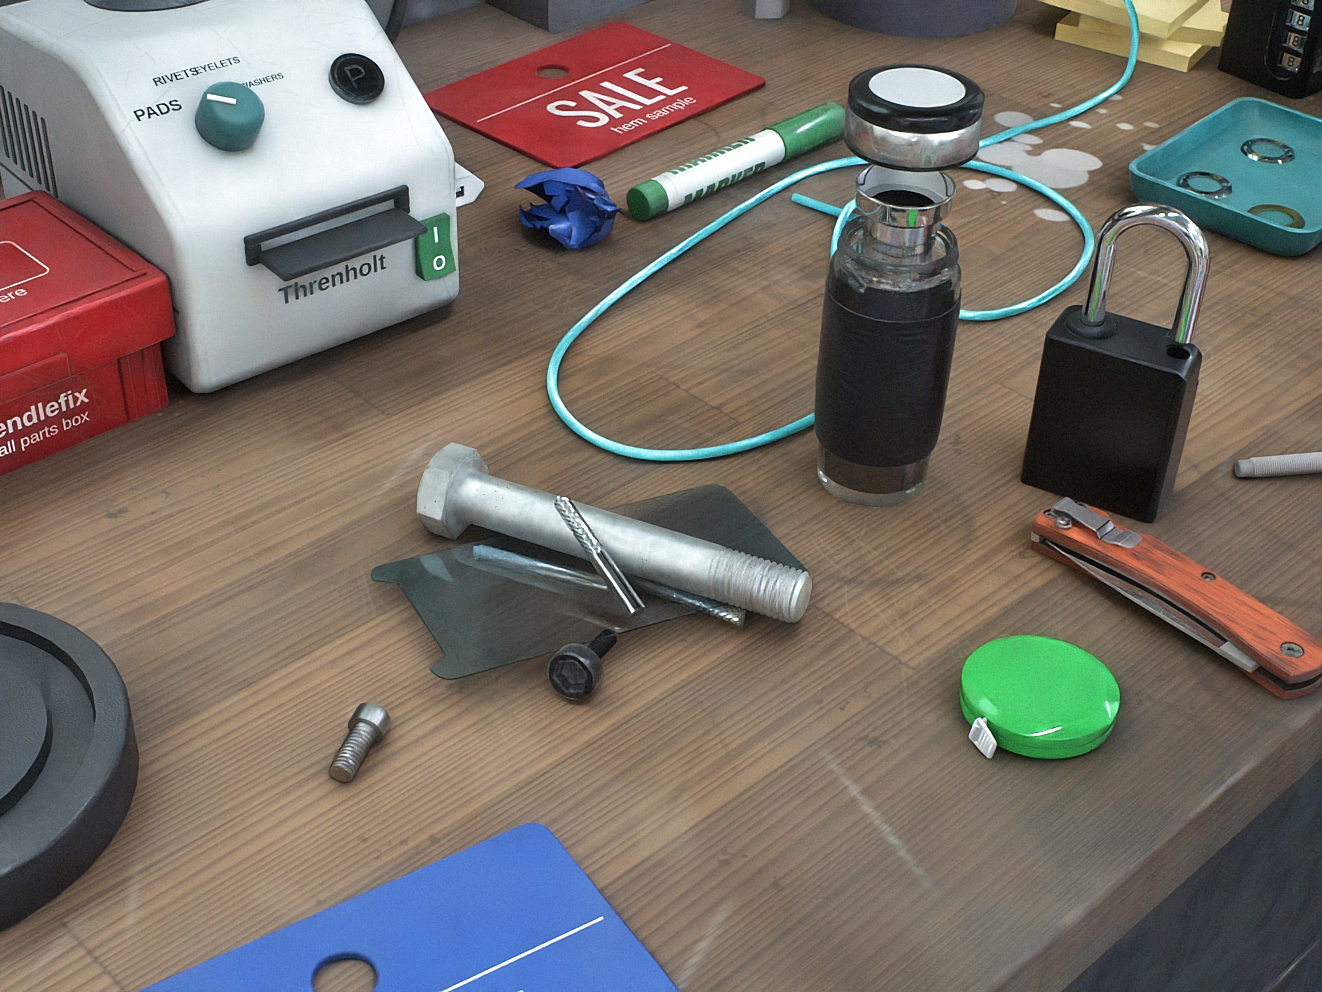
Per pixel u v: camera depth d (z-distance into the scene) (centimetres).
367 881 54.9
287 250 72.0
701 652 63.4
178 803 57.1
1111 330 67.7
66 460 71.1
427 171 75.2
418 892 54.2
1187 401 67.7
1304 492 71.7
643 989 51.7
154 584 65.4
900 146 61.3
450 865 55.1
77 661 58.9
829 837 56.8
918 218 63.4
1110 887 55.6
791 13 108.0
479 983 51.7
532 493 66.2
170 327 71.8
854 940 53.6
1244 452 73.8
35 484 69.9
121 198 71.9
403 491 70.2
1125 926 57.9
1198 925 69.3
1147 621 65.3
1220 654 63.3
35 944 52.7
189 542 67.4
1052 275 84.5
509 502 66.1
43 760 55.9
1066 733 59.1
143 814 56.7
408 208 75.2
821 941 53.6
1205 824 58.9
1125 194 91.1
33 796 54.9
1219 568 67.8
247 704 60.7
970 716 60.4
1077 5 104.0
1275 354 79.7
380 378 76.3
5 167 80.7
